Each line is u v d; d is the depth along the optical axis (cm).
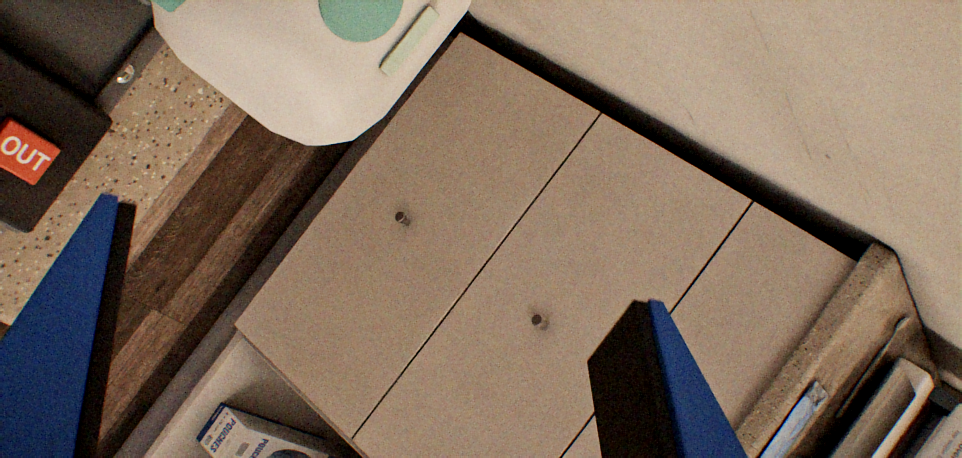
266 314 179.2
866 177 119.7
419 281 168.6
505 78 176.5
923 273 136.6
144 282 178.1
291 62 32.4
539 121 170.4
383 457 159.4
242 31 31.5
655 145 159.8
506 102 174.6
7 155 46.6
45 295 10.2
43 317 10.1
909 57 86.4
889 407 143.6
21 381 9.5
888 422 146.9
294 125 33.9
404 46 33.6
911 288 146.7
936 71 85.2
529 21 161.6
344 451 216.0
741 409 139.3
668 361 12.7
